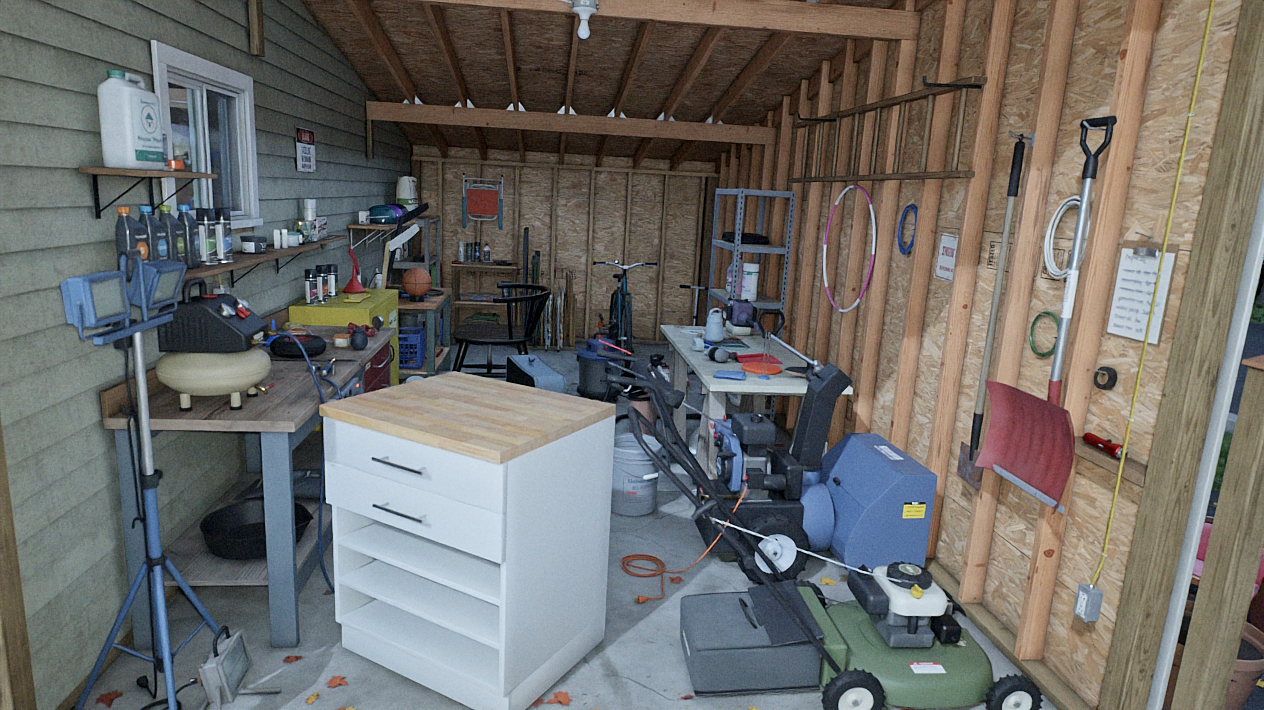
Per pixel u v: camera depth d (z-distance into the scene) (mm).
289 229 4299
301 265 4533
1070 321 2763
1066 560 2748
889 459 3545
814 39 4745
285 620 2733
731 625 2657
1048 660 2828
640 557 3584
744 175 7211
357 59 5422
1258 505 2074
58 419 2283
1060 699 2637
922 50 3919
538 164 8185
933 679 2530
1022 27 3094
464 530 2305
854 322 4643
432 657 2518
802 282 5394
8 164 2030
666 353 8258
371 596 2611
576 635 2722
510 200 8320
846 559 3384
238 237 3586
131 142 2366
